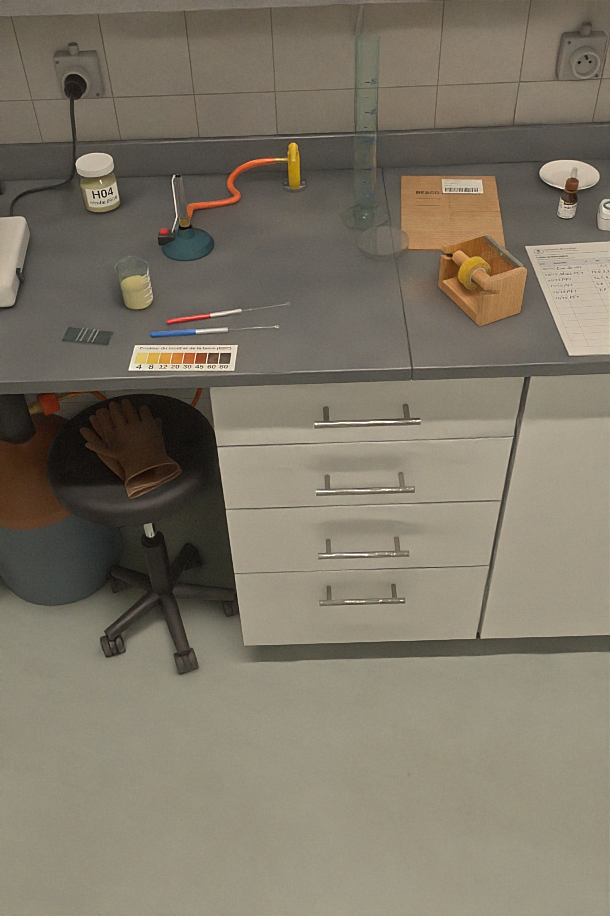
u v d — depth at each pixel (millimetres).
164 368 1385
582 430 1523
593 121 1752
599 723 1931
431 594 1845
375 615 1895
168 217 1688
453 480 1606
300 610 1878
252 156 1769
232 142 1748
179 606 2171
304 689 2007
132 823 1812
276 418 1492
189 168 1784
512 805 1815
